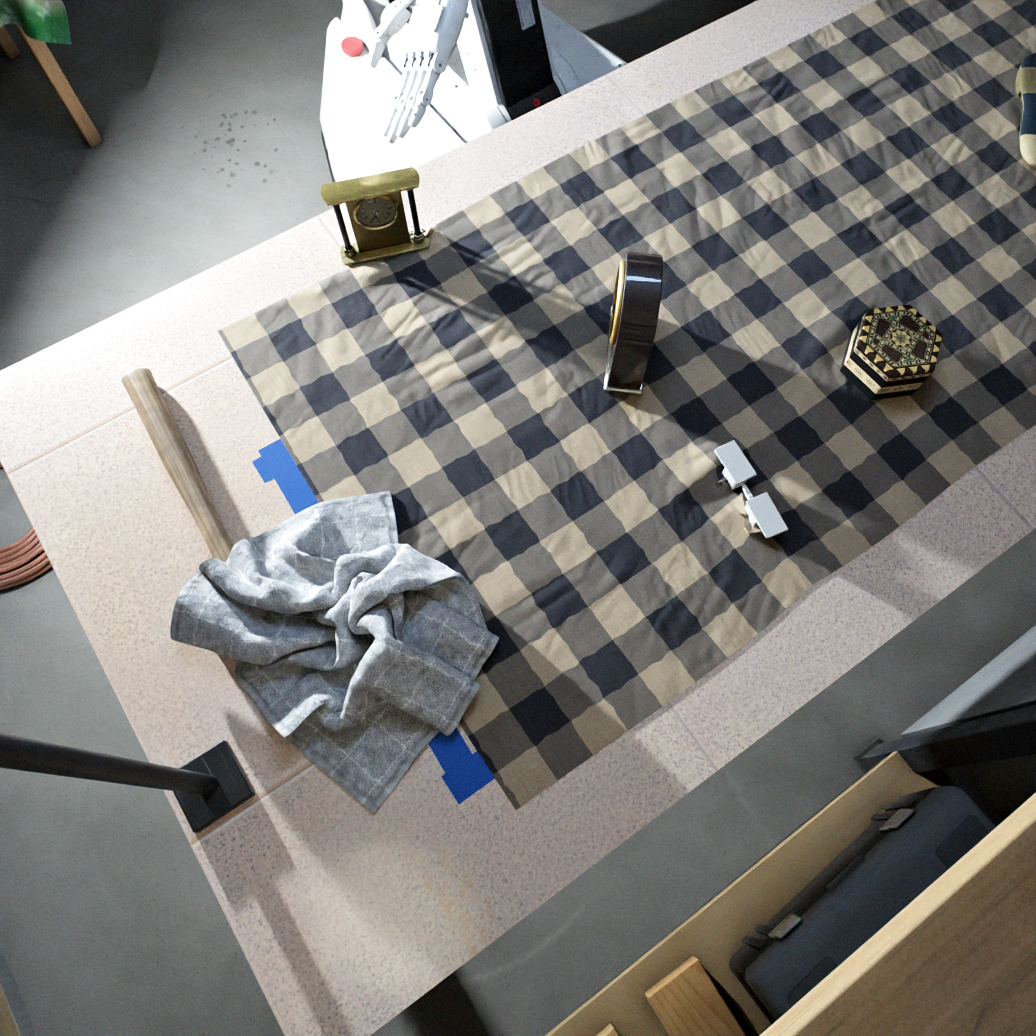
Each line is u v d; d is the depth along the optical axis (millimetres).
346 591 826
